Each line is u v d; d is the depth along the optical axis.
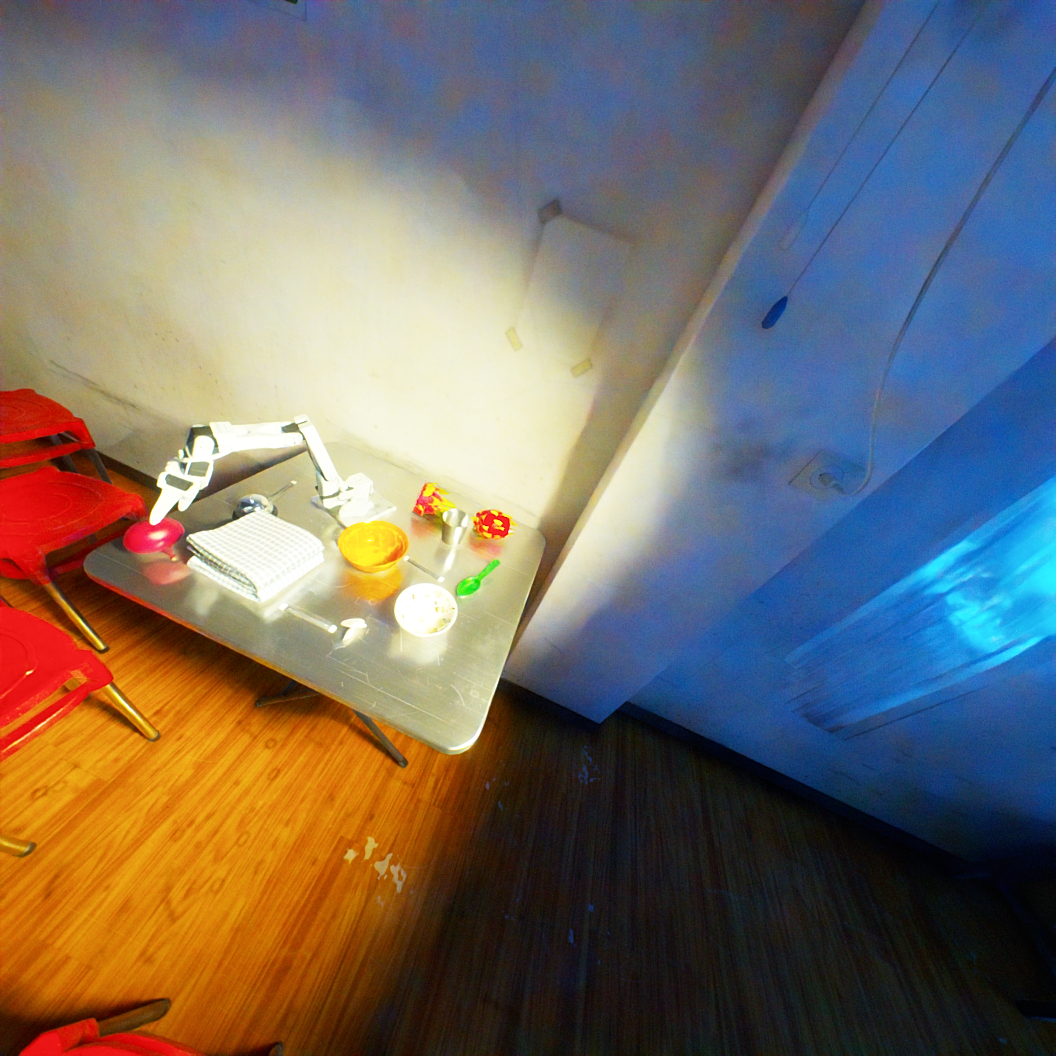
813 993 0.996
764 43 0.499
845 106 0.421
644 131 0.577
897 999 1.044
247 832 0.893
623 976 0.906
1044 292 0.455
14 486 0.925
